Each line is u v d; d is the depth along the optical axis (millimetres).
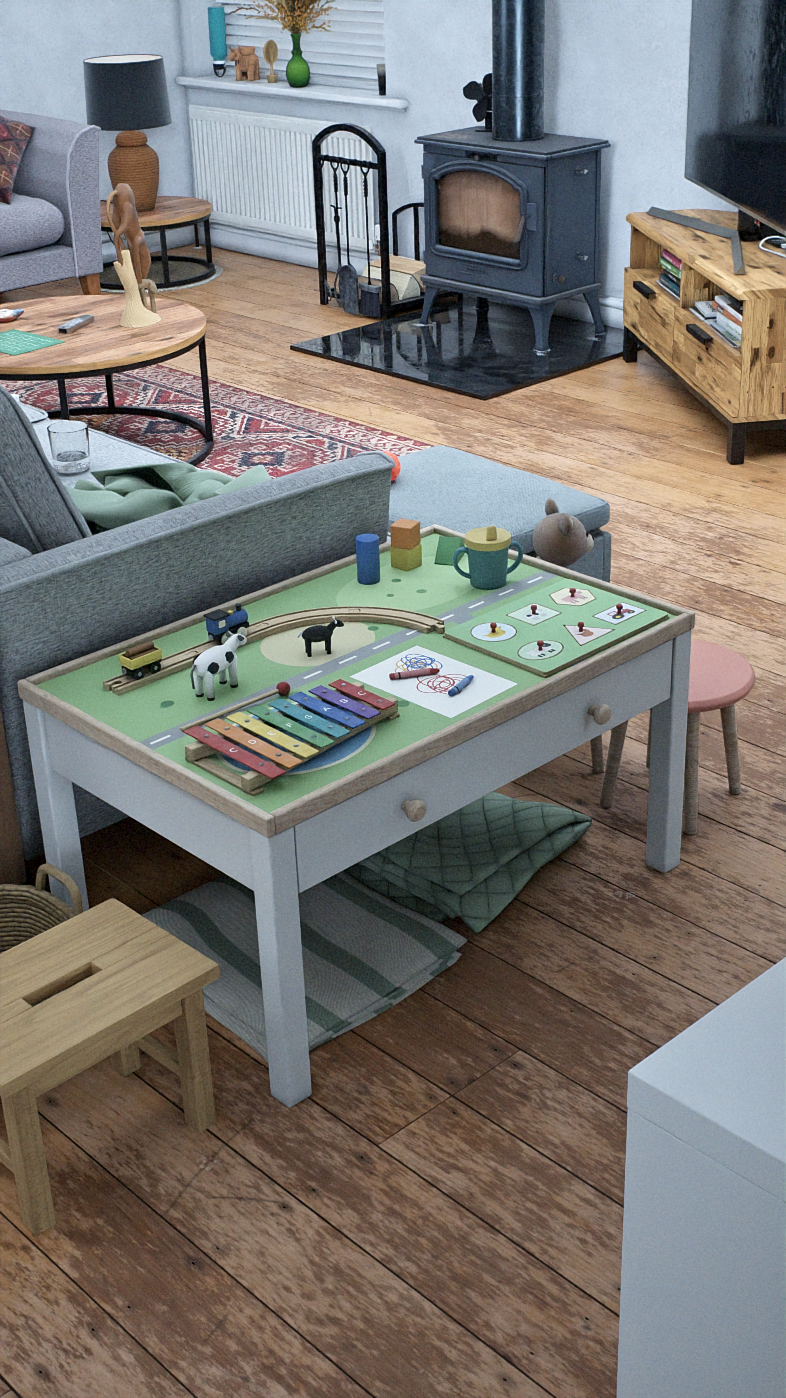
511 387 5505
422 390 5566
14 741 2674
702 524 4396
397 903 2815
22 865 2718
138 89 6729
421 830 2984
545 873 2928
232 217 7434
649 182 5842
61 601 2620
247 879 2287
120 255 4743
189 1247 2165
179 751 2375
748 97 4944
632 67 5735
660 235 5269
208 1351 2014
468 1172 2272
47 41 6983
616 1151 2300
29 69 6966
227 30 7390
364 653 2646
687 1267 1293
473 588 2864
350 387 5624
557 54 5947
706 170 5383
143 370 5867
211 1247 2164
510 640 2649
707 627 3820
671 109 5676
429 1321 2044
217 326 6411
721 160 5231
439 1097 2411
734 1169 1215
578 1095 2405
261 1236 2179
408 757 2334
